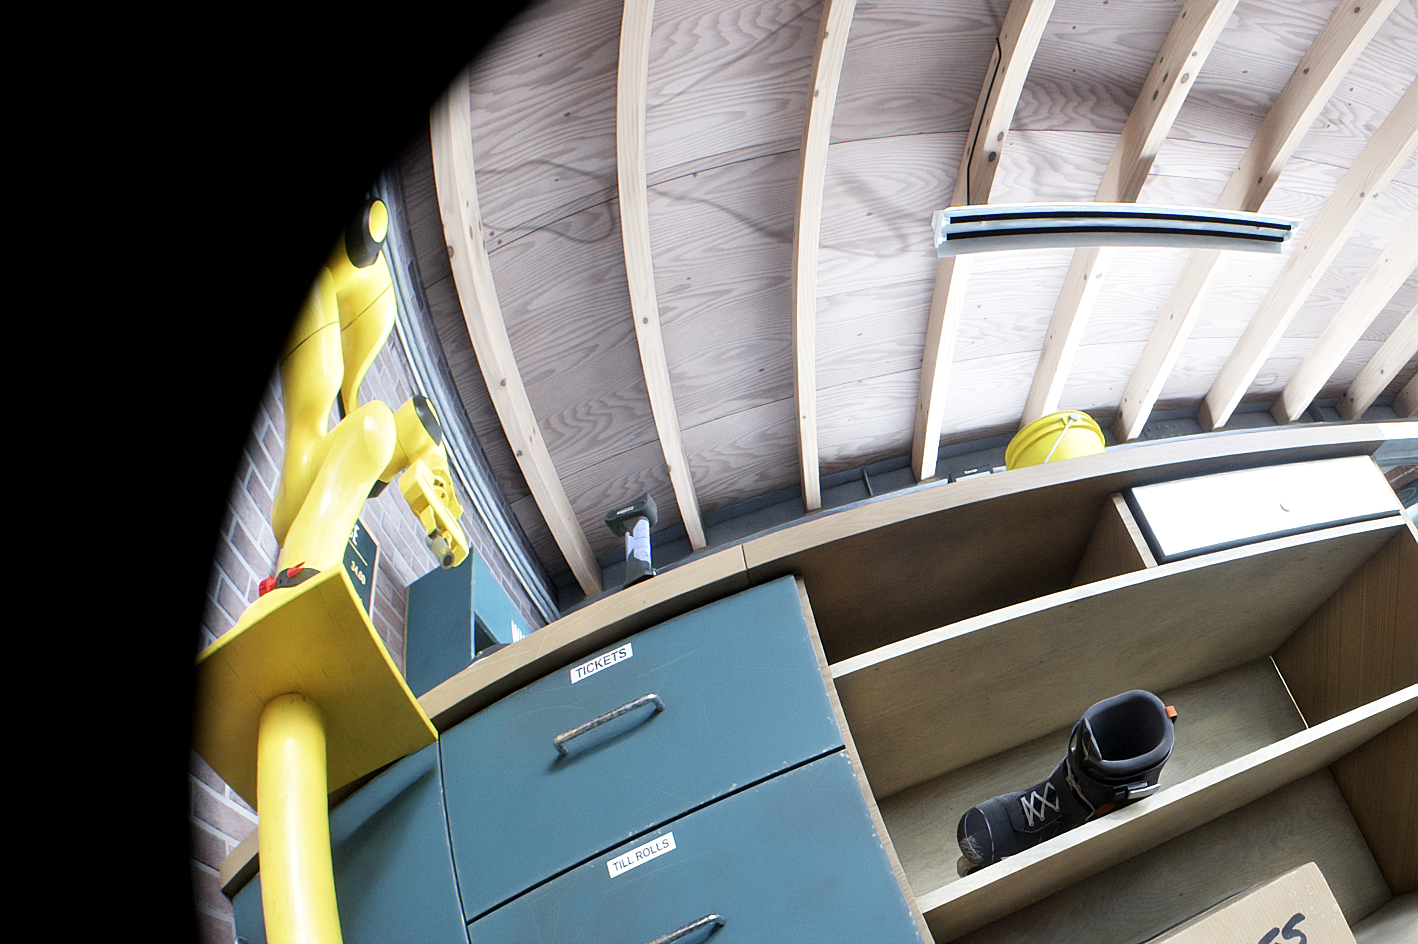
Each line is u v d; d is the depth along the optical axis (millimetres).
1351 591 1449
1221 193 2491
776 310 1918
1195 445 1037
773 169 1349
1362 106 2189
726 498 2644
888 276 2104
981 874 793
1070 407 3553
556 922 519
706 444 2274
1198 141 2143
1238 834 1574
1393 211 2983
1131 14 1416
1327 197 2739
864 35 1057
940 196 1872
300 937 174
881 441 2992
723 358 1948
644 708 625
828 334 2196
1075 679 1226
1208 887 1509
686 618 671
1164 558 1004
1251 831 1590
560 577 2206
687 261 1447
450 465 1081
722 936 616
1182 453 1021
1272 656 1740
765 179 1365
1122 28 1466
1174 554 1007
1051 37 1399
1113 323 3065
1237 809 1590
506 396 1175
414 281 534
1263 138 2183
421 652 880
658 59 668
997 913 1172
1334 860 1662
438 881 437
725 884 631
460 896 456
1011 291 2541
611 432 1831
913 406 2898
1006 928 1304
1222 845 1550
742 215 1437
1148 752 931
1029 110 1678
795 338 1994
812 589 813
